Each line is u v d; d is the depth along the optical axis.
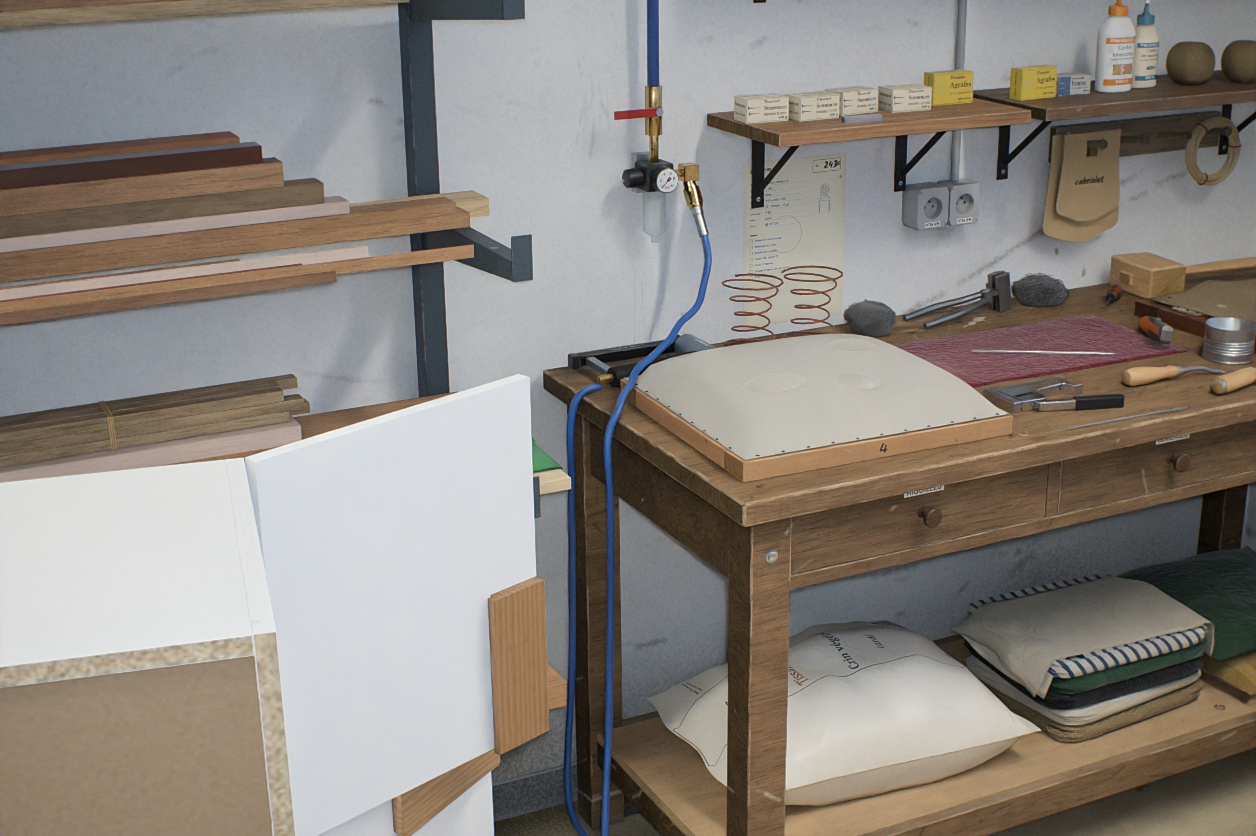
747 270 2.984
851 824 2.698
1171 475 2.670
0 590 1.126
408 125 2.582
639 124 2.808
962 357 2.866
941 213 3.077
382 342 2.718
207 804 1.107
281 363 2.652
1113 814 3.074
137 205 2.279
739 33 2.841
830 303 3.083
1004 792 2.783
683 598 3.131
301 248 2.612
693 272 2.937
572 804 2.915
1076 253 3.312
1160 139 3.295
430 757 1.575
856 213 3.052
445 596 1.543
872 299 3.124
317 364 2.679
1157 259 3.262
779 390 2.451
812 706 2.736
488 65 2.660
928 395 2.469
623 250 2.863
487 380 2.821
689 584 3.127
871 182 3.047
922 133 3.066
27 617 1.087
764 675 2.402
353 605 1.465
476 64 2.651
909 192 3.065
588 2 2.704
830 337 2.710
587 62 2.734
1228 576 3.276
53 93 2.382
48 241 2.239
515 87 2.691
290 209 2.374
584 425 2.796
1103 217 3.251
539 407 2.880
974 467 2.424
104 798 1.086
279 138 2.546
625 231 2.855
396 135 2.627
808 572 2.399
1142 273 3.214
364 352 2.709
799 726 2.717
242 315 2.601
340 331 2.680
